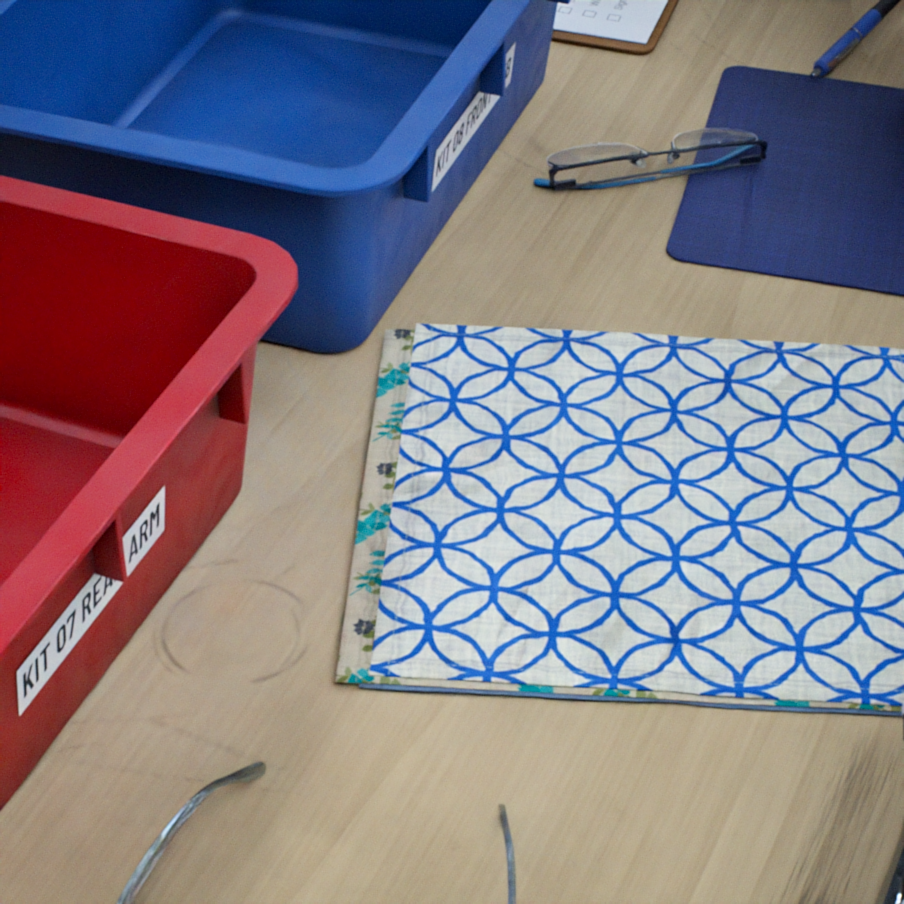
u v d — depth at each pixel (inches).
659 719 36.31
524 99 49.63
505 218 47.14
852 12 53.45
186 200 41.99
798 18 53.27
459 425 41.78
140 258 39.14
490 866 34.16
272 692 37.07
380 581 38.77
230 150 40.67
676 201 47.44
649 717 36.35
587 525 39.60
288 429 42.14
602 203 47.46
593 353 43.29
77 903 33.90
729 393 42.30
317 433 42.02
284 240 41.74
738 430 41.48
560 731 36.19
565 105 50.48
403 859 34.33
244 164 40.30
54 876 34.30
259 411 42.57
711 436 41.37
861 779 35.17
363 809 35.11
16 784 35.24
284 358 43.77
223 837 34.78
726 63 51.72
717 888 33.67
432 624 37.87
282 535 39.94
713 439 41.30
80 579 34.69
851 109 49.94
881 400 42.01
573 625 37.74
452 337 43.81
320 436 41.95
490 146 48.08
